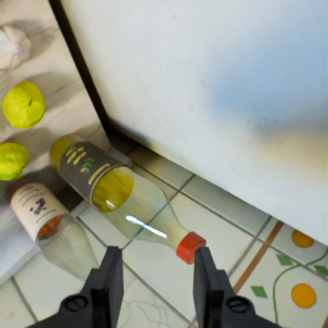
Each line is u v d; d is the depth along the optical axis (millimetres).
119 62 350
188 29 232
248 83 226
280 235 353
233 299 93
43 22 326
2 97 327
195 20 219
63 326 75
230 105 260
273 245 346
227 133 292
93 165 355
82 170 357
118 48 330
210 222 391
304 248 332
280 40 178
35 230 316
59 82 383
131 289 341
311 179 244
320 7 144
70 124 429
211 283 98
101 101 481
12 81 329
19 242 401
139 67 326
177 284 335
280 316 282
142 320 310
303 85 189
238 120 266
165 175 473
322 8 144
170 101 329
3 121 341
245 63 214
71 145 396
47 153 417
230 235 370
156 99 348
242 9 182
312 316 273
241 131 274
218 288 95
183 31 237
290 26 166
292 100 205
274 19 171
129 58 328
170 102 330
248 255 343
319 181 238
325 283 295
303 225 298
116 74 378
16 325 327
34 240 316
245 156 296
